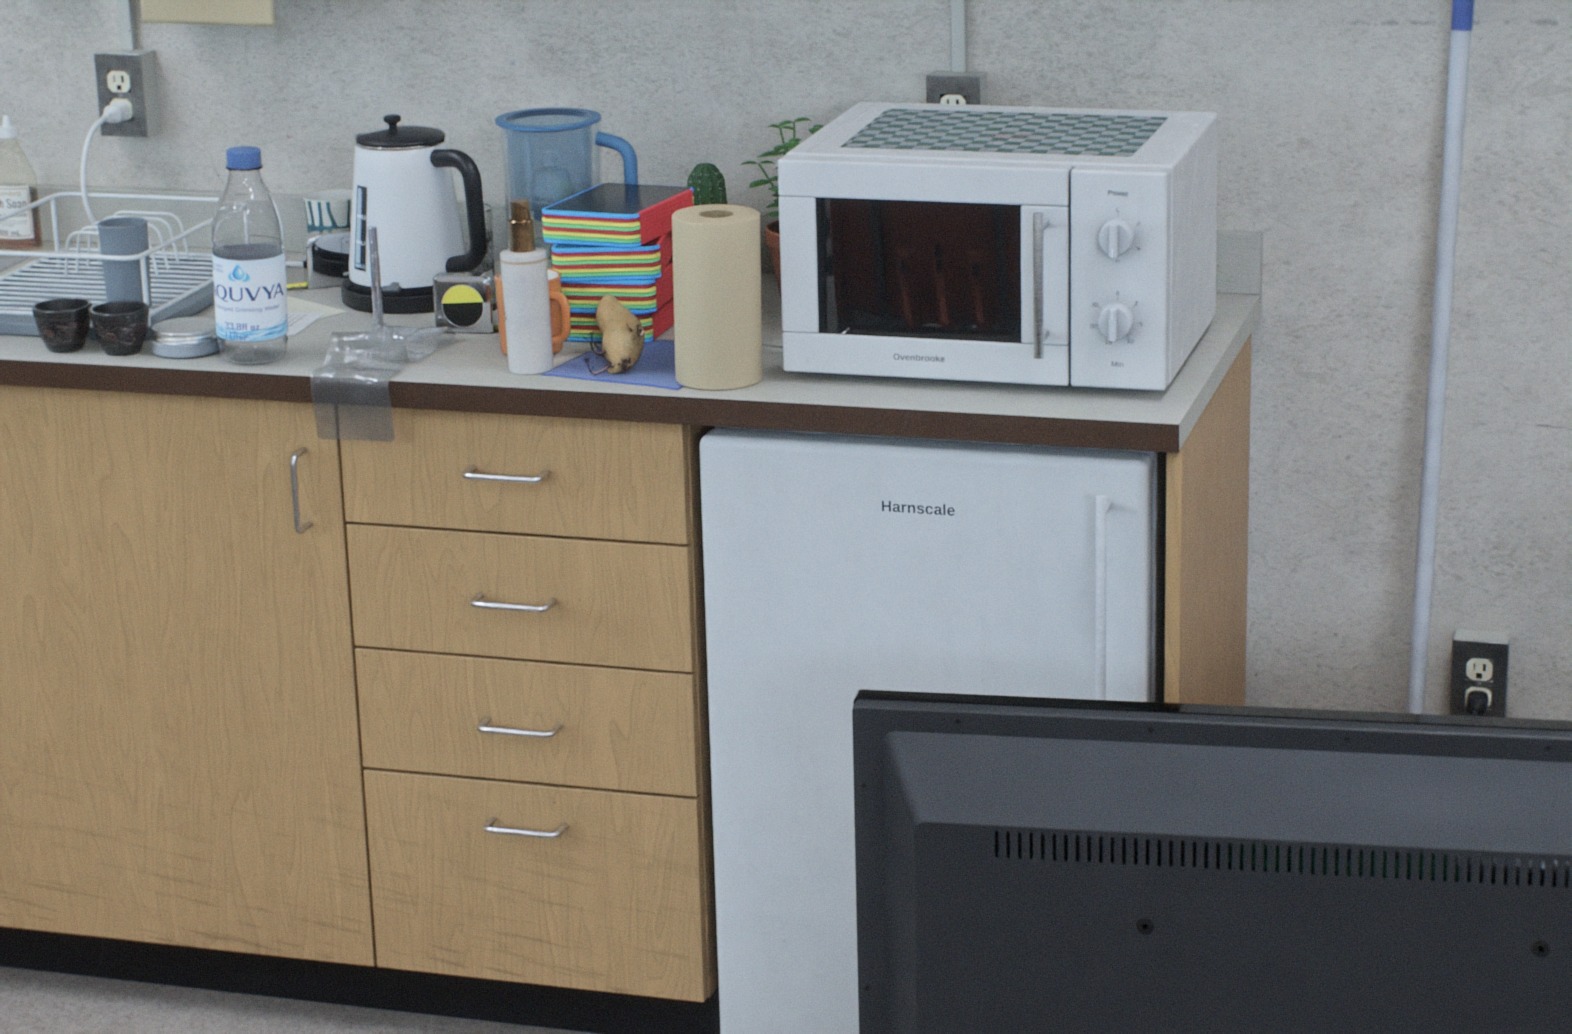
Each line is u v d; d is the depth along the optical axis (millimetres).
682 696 4019
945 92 4264
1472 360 4220
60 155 4706
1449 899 3323
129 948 4460
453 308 4162
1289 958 3376
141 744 4261
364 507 4064
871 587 3889
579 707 4063
